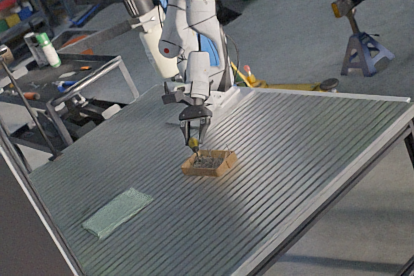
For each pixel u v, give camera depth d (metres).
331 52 5.260
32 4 10.130
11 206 1.842
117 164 3.094
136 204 2.663
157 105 3.501
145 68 6.685
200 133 2.676
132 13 4.437
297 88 4.591
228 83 2.801
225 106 3.121
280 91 3.072
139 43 7.489
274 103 2.995
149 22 4.444
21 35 10.186
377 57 4.703
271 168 2.538
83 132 4.105
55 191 3.108
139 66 6.811
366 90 4.516
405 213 3.301
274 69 5.415
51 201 3.031
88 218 2.759
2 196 1.850
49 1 10.372
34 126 4.758
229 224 2.325
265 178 2.486
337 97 2.801
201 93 2.702
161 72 4.589
